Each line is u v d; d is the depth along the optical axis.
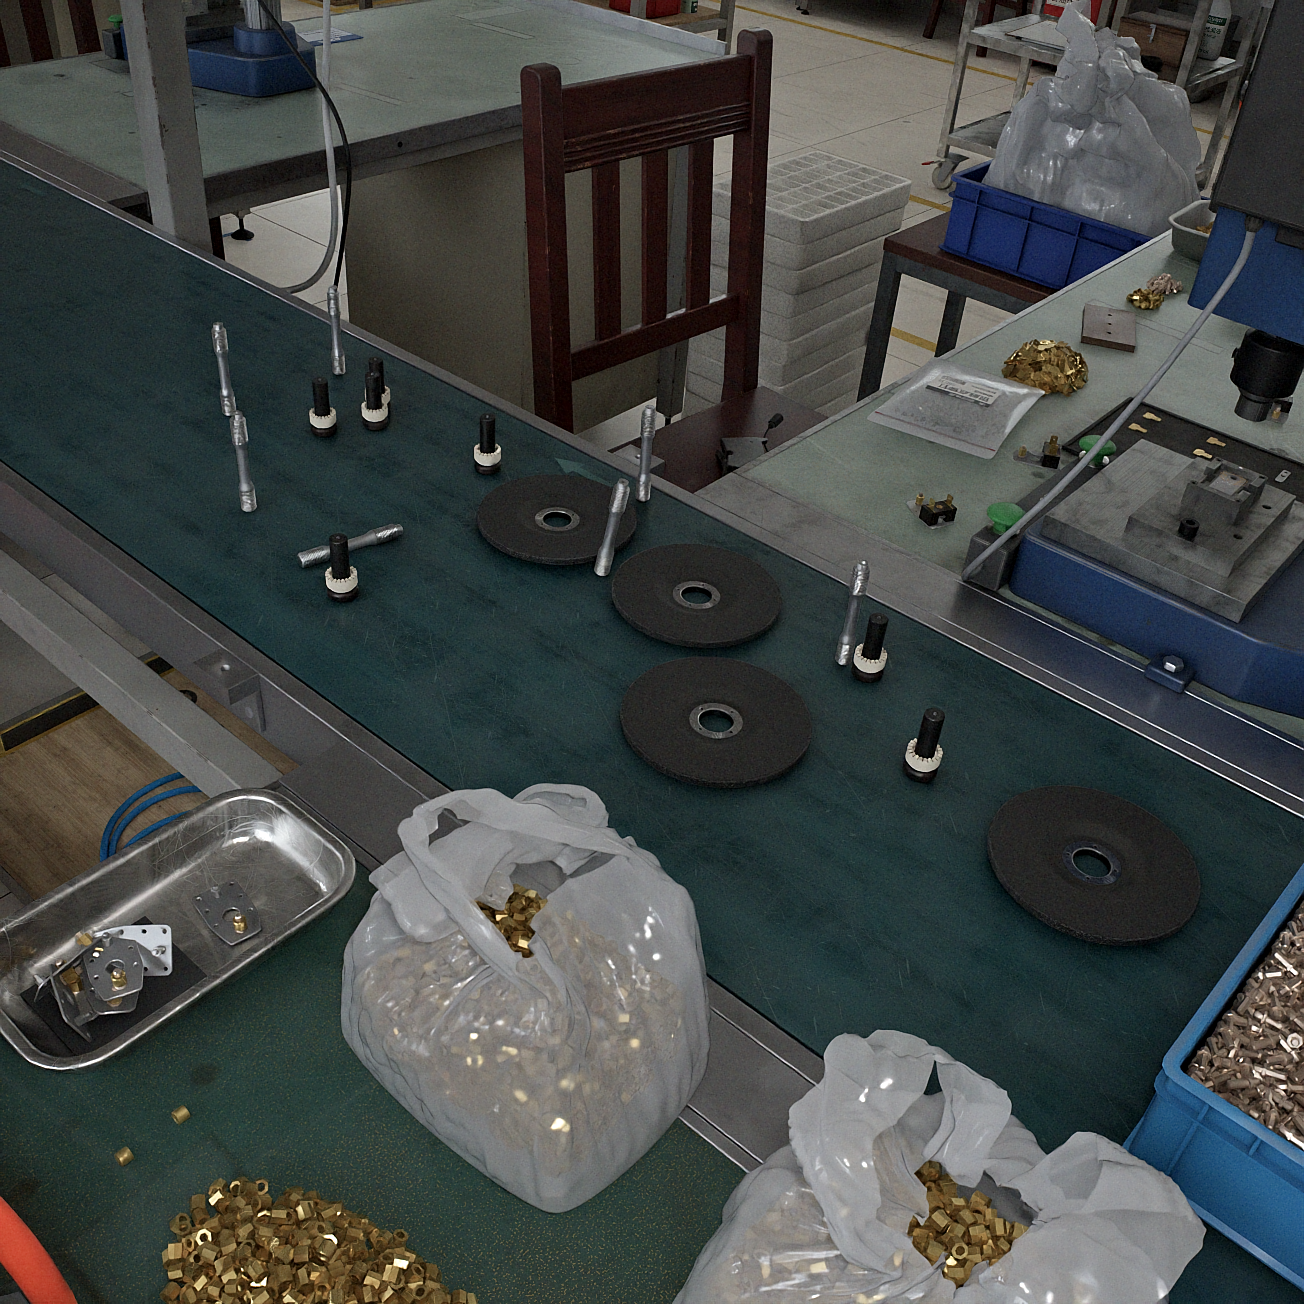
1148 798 0.836
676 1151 0.617
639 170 2.308
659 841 0.775
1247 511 0.965
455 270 2.316
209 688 0.871
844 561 1.026
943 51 5.670
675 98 1.605
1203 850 0.802
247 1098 0.621
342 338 1.276
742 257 1.815
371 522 1.022
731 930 0.726
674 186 2.398
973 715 0.890
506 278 2.238
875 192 2.397
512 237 2.185
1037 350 1.318
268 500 1.037
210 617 0.911
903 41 5.761
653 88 1.572
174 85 1.368
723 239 2.367
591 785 0.809
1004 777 0.842
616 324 1.694
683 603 0.957
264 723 0.893
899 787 0.828
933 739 0.815
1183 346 0.792
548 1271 0.566
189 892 0.717
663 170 1.645
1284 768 0.868
